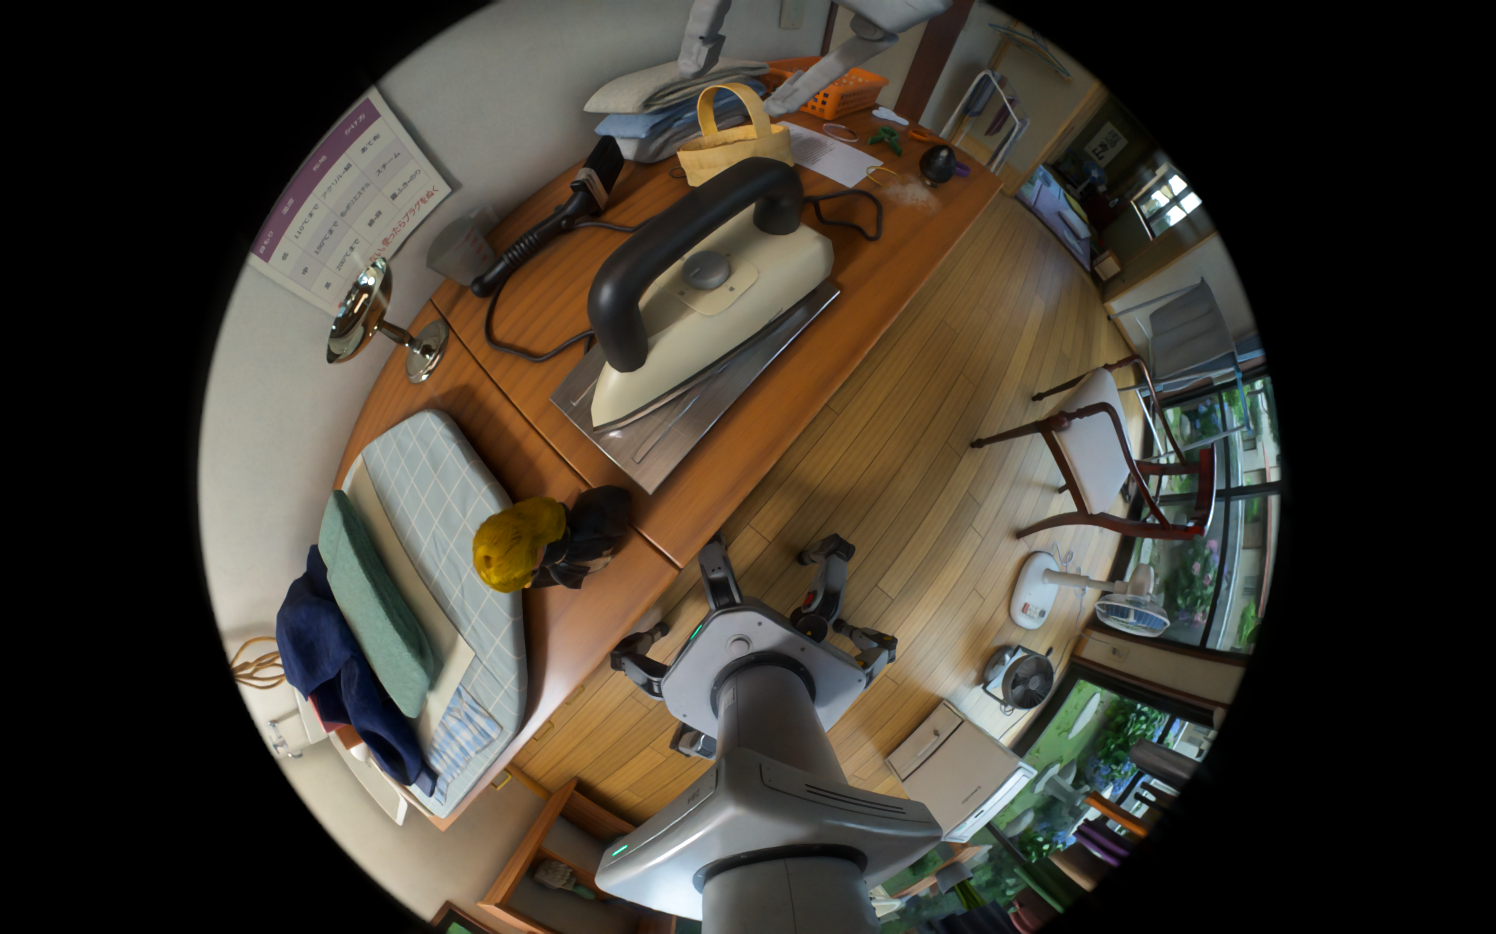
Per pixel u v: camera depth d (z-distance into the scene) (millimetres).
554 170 287
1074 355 1117
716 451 269
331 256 90
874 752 947
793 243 208
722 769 205
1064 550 1028
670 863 151
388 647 169
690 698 566
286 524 156
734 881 128
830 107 287
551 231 256
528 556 133
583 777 908
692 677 570
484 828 475
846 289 285
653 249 134
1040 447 1061
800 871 129
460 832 373
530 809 727
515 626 227
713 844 155
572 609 255
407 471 229
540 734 921
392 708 181
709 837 156
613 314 148
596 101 191
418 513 226
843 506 1021
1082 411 525
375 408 264
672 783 921
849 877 120
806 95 112
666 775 924
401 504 226
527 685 236
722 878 135
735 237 208
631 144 270
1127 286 878
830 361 278
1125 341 1174
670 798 912
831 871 127
